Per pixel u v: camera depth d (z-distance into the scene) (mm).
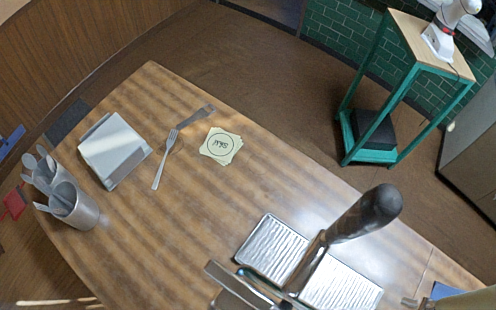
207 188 727
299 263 301
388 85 2172
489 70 1308
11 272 1254
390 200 171
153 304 570
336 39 2191
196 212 693
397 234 683
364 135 1453
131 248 634
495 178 1309
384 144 1650
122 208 682
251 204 712
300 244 643
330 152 1868
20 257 1326
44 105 1711
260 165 767
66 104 1916
